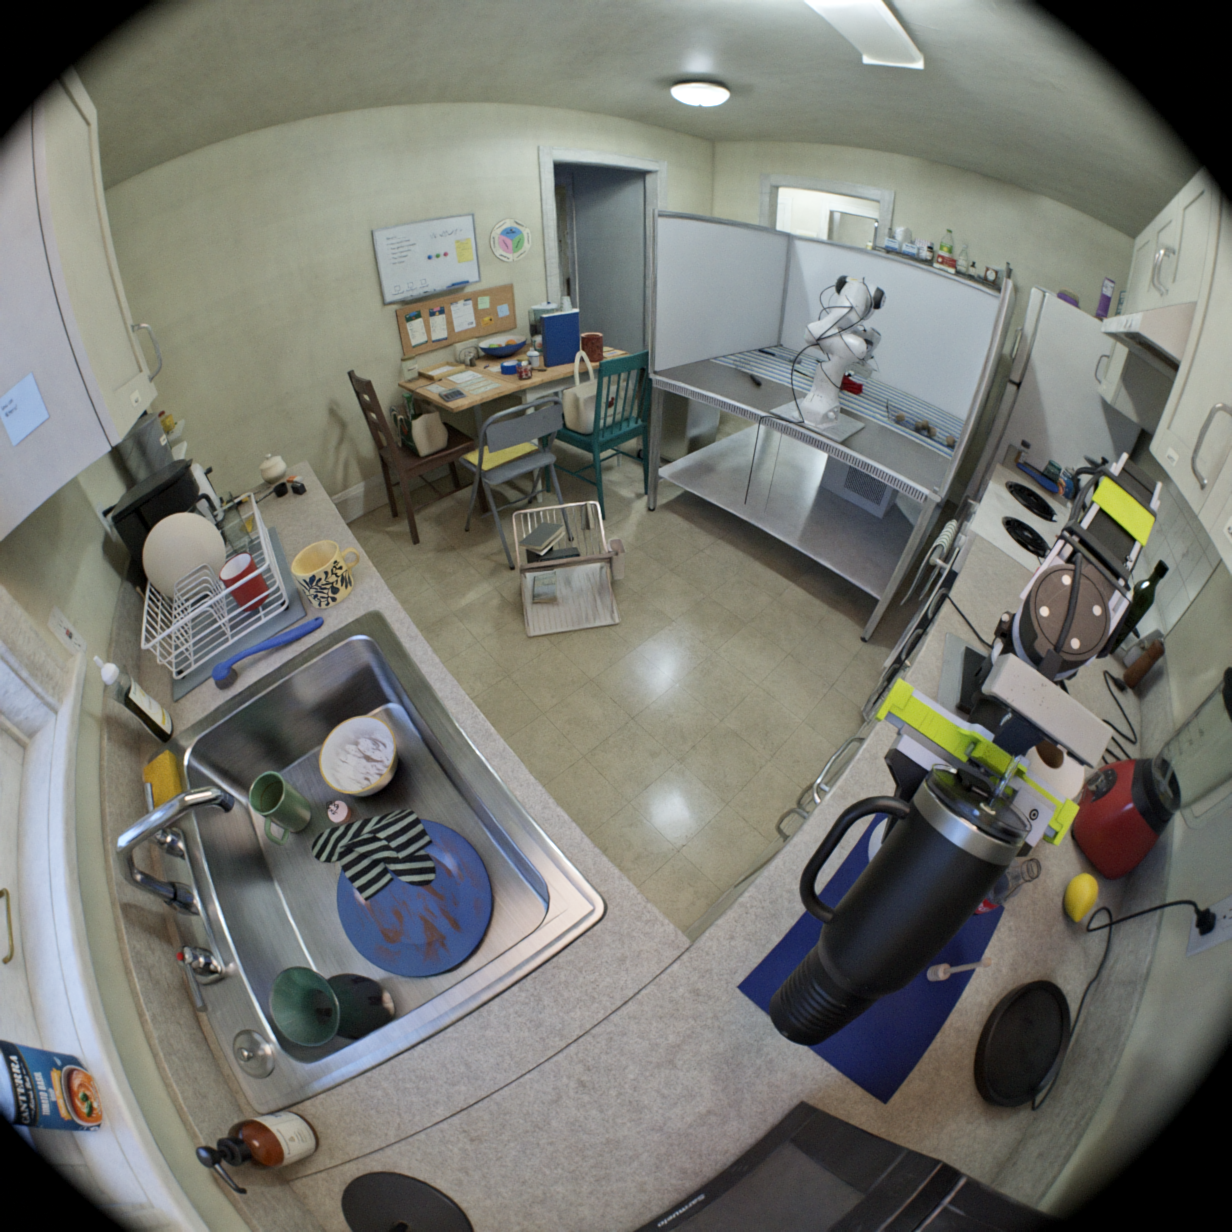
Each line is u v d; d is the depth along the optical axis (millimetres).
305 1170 181
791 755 1523
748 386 1861
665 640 1905
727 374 1978
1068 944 294
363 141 1226
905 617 1948
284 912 555
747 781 1470
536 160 1827
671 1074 315
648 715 1668
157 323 1174
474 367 2303
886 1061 279
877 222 1749
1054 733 159
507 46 764
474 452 2125
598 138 1887
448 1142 251
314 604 779
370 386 1728
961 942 355
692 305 1861
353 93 873
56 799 277
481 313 2366
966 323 1532
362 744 776
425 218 1756
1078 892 313
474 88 1153
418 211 1703
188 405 1541
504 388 1991
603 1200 205
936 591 1120
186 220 948
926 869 184
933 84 502
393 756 706
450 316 2256
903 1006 321
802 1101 260
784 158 2030
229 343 1521
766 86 1041
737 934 421
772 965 389
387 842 645
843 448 1455
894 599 2033
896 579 1583
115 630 633
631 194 2604
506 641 1925
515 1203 199
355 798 718
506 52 815
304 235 1422
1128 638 631
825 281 2008
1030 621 187
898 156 1451
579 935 429
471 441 2248
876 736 576
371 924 562
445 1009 365
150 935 319
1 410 193
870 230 4541
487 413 2870
